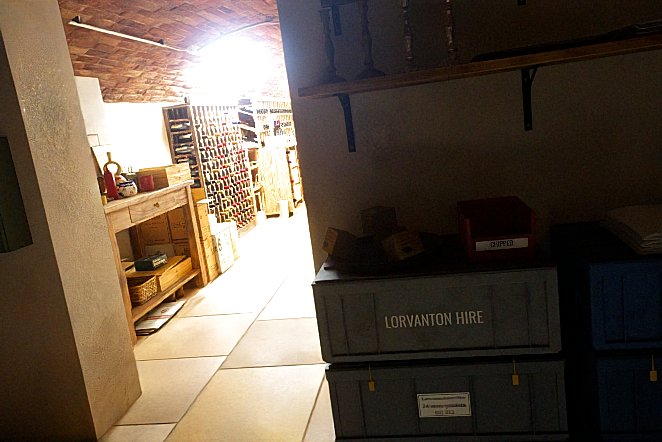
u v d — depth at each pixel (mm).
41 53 2010
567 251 1456
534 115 1622
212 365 2642
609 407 1328
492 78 1619
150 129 4546
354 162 1734
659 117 1572
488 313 1329
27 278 2008
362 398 1426
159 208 3495
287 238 5339
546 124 1622
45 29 2046
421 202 1727
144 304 3326
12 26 1881
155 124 4642
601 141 1609
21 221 1927
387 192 1737
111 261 2308
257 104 6642
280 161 6441
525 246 1339
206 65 4818
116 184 3256
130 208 3153
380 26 1638
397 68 1655
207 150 5033
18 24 1910
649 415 1317
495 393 1369
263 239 5443
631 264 1249
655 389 1302
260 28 4444
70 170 2102
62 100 2098
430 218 1733
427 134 1681
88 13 2802
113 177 3191
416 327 1367
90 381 2098
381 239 1503
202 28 3844
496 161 1666
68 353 2048
